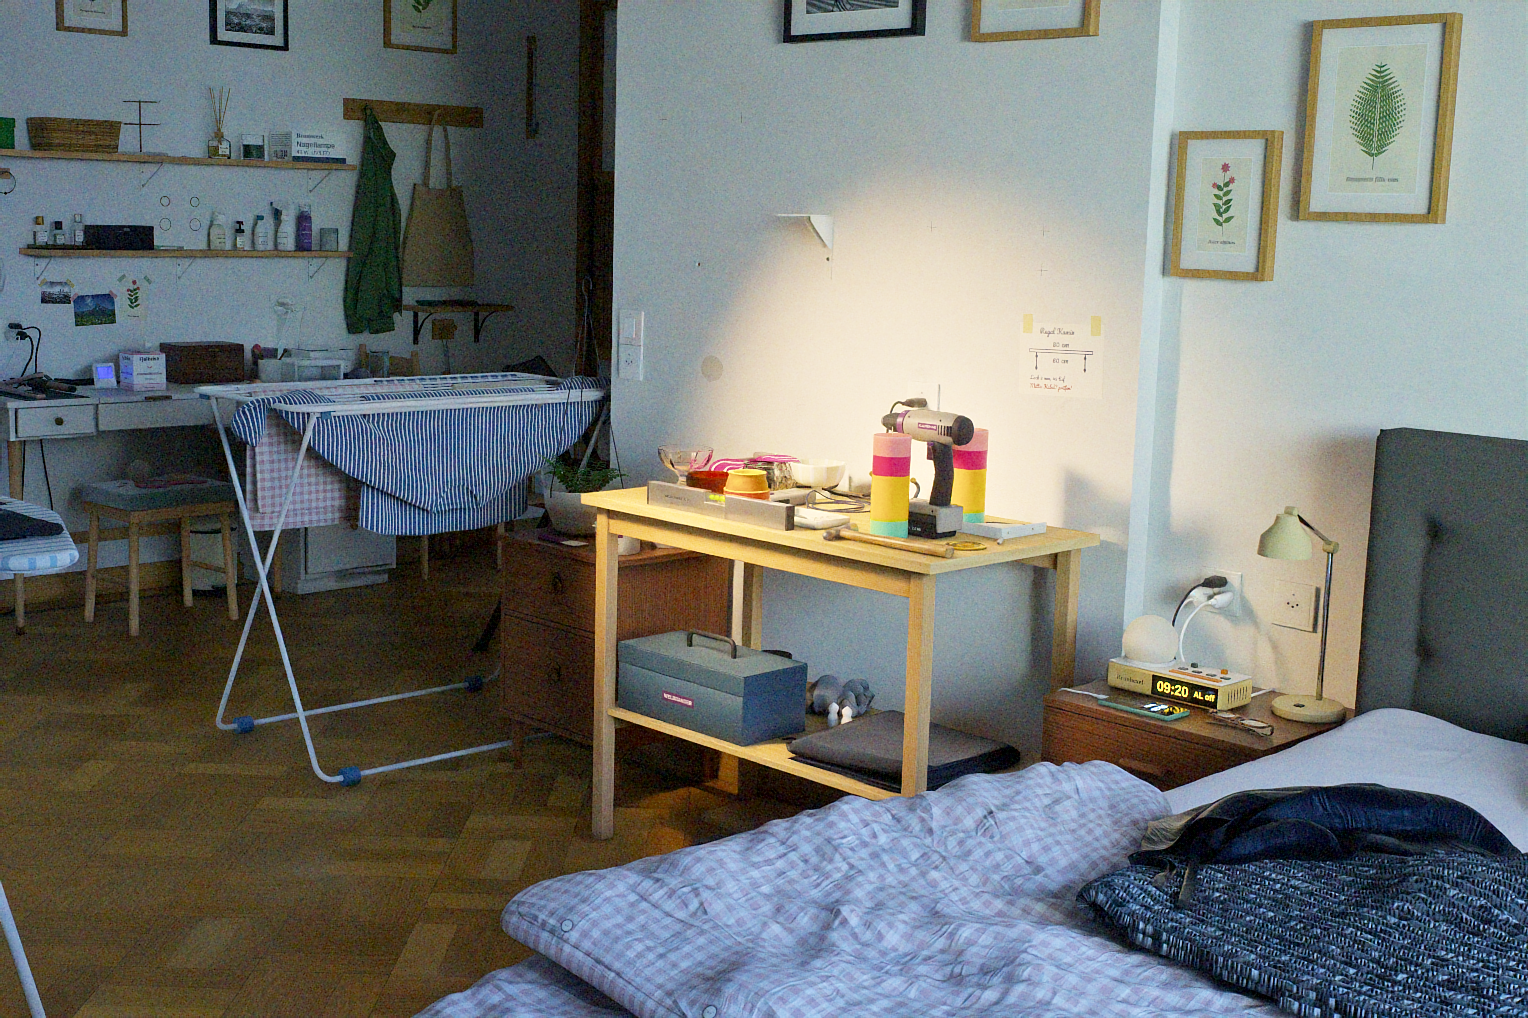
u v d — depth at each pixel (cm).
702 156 453.4
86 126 618.2
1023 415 391.2
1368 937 176.4
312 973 342.6
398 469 463.4
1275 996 167.8
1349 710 343.0
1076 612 379.7
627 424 482.0
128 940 355.2
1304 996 164.9
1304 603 354.8
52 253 616.4
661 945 181.1
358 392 472.5
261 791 446.6
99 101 638.3
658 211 466.4
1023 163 385.5
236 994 332.6
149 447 667.7
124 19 637.7
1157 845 205.7
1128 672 350.4
